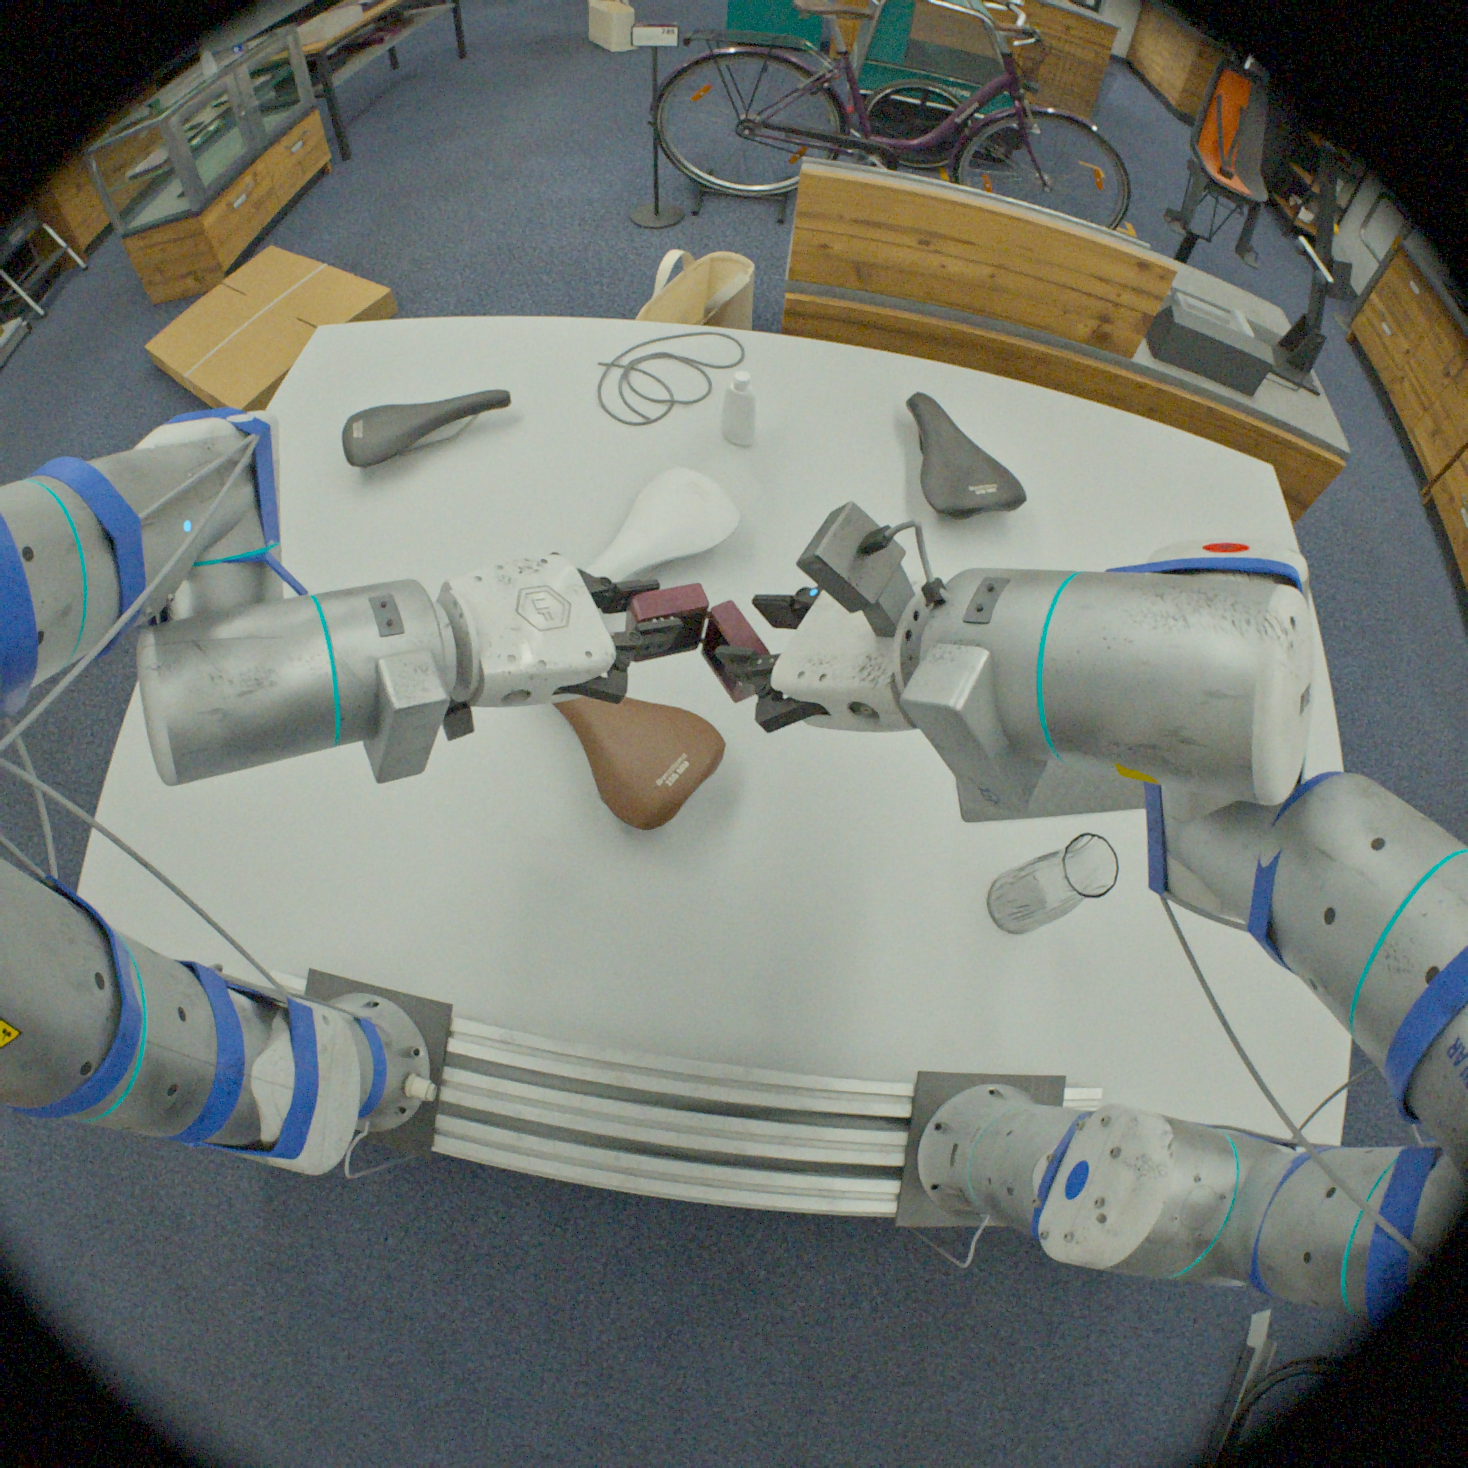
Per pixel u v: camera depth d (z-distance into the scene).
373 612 0.447
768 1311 1.336
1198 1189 0.383
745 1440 1.211
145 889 0.888
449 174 2.653
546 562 0.561
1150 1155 0.399
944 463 1.077
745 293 1.939
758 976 0.889
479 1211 1.394
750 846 0.941
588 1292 1.341
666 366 1.209
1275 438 1.282
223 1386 1.144
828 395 1.195
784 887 0.925
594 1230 1.393
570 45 3.364
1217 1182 0.385
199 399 2.157
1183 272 1.419
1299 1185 0.311
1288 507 1.456
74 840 1.617
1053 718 0.346
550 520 1.093
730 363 1.215
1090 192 2.818
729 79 3.085
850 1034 0.867
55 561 0.256
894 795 0.967
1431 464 2.138
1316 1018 0.861
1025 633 0.350
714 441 1.151
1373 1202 0.239
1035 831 0.955
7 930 0.192
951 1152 0.719
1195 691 0.282
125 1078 0.255
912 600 0.429
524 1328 1.301
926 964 0.896
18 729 0.234
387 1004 0.808
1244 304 1.404
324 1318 1.264
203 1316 1.217
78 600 0.278
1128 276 1.073
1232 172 1.761
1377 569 2.068
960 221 1.070
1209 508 1.163
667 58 3.226
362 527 1.088
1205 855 0.379
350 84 3.310
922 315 1.294
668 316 1.996
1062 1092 0.798
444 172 2.664
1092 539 1.118
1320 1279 0.248
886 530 0.389
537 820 0.944
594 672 0.542
